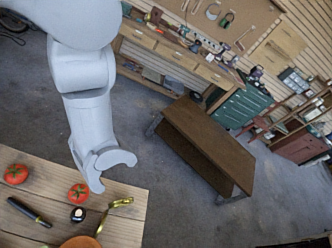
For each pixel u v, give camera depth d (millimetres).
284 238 1761
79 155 243
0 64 1458
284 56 2030
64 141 1320
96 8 114
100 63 171
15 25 1922
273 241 1656
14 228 323
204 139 1543
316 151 2914
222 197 1703
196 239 1304
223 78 1829
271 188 2293
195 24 1894
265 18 1739
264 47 1999
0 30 1735
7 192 359
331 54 1920
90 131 210
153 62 2360
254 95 2069
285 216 2034
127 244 417
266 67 2200
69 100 182
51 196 405
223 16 1790
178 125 1490
